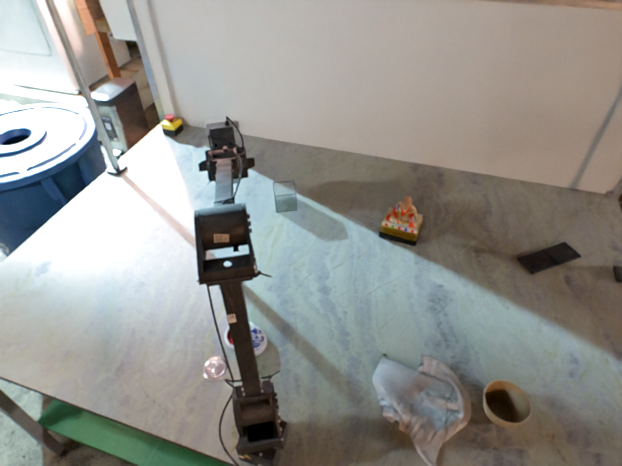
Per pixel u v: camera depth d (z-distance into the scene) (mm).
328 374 1070
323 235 1431
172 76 1825
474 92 1465
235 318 691
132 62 3846
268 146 1835
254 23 1553
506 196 1557
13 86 3538
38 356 1125
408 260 1341
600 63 1289
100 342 1151
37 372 1091
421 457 925
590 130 1425
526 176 1607
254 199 1577
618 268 1283
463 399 962
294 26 1514
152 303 1242
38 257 1387
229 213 674
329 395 1030
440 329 1157
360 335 1149
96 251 1401
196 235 655
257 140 1872
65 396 1043
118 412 1012
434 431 945
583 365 1072
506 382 975
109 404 1026
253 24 1557
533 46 1316
